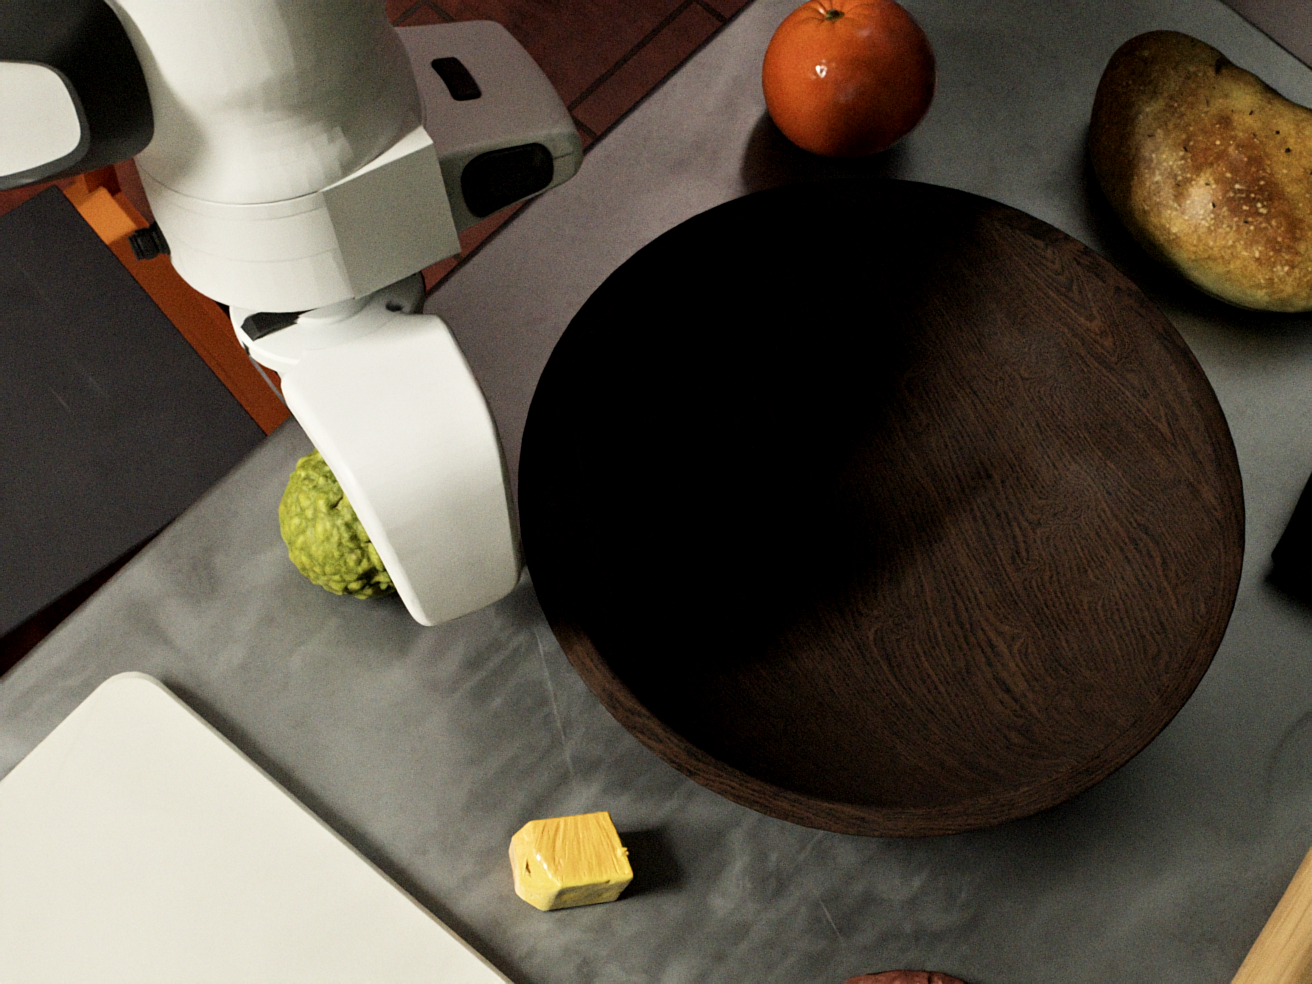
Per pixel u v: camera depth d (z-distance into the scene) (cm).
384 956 92.3
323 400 84.2
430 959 92.4
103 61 73.8
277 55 75.0
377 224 81.0
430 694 97.5
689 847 96.1
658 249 97.0
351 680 97.5
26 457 168.4
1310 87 110.0
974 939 95.7
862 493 100.5
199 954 91.9
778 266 99.4
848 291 100.4
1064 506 99.6
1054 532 99.5
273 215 79.4
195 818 93.6
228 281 82.0
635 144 106.7
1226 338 105.4
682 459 99.1
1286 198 102.4
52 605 165.3
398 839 95.5
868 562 99.5
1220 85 103.4
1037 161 107.8
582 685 98.1
